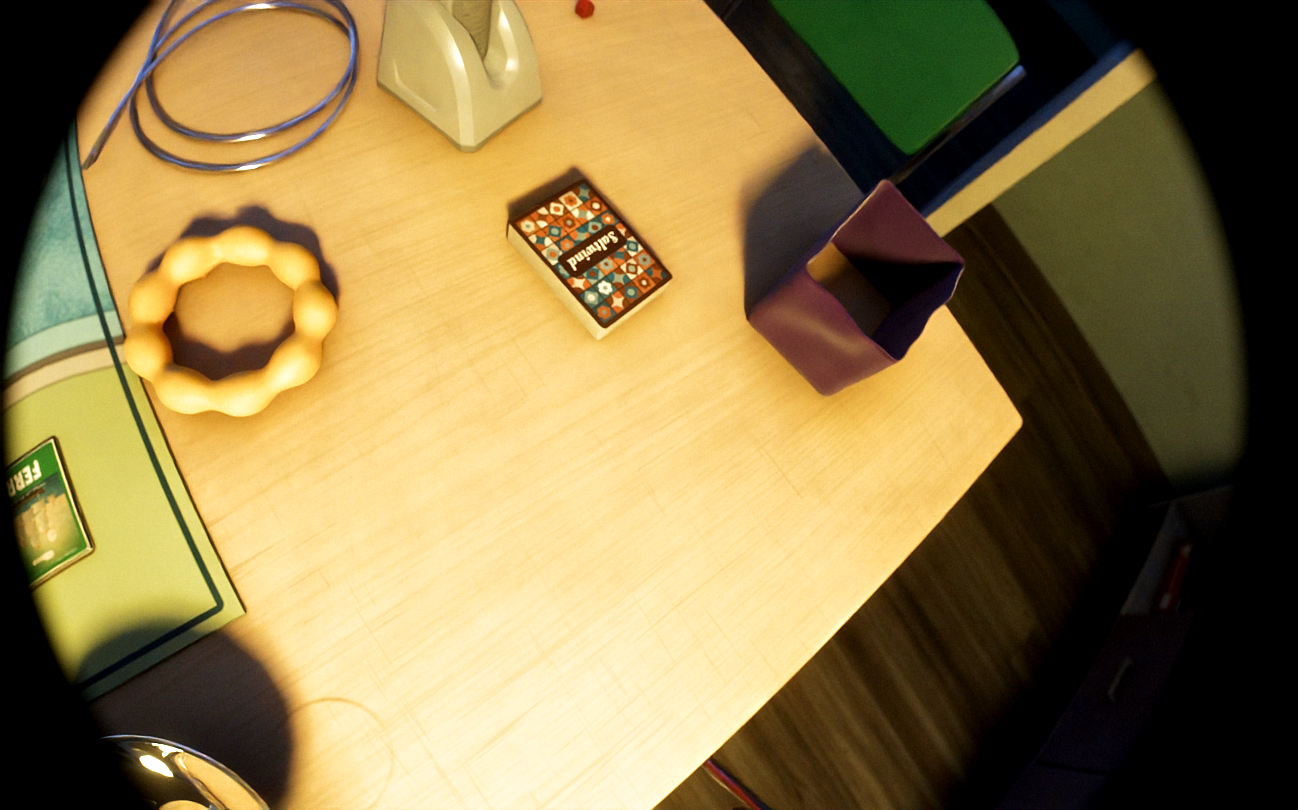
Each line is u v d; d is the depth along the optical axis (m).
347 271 0.302
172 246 0.256
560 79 0.388
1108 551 1.451
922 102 0.675
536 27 0.397
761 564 0.322
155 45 0.305
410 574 0.267
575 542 0.295
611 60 0.408
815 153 0.442
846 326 0.309
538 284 0.334
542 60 0.389
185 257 0.256
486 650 0.267
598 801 0.259
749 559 0.320
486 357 0.311
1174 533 1.408
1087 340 1.539
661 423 0.330
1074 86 1.147
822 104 1.631
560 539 0.293
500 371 0.311
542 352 0.321
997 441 0.408
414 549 0.271
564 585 0.287
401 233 0.318
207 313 0.273
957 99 0.645
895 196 0.354
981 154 1.827
